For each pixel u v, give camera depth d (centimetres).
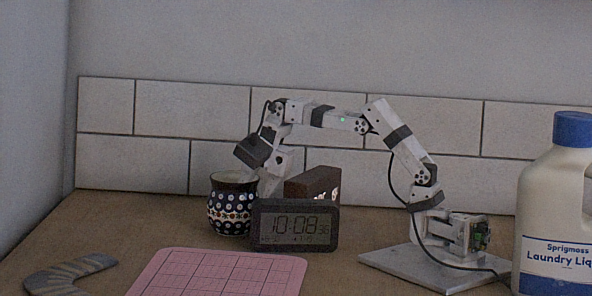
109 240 169.7
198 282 152.8
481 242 160.9
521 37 193.0
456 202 194.9
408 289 155.7
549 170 151.8
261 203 168.0
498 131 193.6
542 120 193.2
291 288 152.4
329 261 165.6
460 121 193.6
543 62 193.2
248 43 194.4
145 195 195.3
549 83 193.5
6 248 167.0
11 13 162.5
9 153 165.6
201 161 195.5
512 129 193.5
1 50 159.0
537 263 152.1
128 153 195.7
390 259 165.0
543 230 151.5
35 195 180.6
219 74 195.0
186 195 196.7
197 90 194.4
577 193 150.4
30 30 172.4
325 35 193.9
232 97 194.4
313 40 194.0
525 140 193.6
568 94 193.6
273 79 194.8
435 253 163.8
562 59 193.1
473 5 192.7
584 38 192.7
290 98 175.3
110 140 195.6
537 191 151.5
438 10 192.9
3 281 150.2
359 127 166.4
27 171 175.3
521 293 153.4
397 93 194.4
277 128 170.2
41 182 183.6
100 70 195.5
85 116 195.4
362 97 193.7
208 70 195.0
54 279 149.5
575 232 150.8
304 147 195.1
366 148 194.6
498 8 192.6
